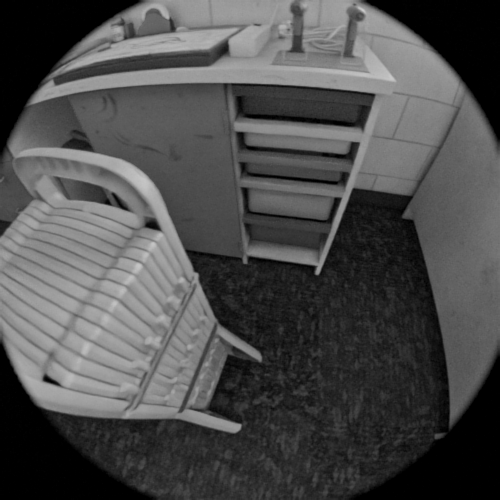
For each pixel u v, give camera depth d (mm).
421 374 780
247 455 667
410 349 837
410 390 751
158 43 550
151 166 710
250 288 1020
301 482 613
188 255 1137
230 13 737
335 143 571
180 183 745
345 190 666
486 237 623
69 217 326
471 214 704
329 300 976
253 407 753
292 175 673
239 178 710
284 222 809
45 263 274
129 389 281
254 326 921
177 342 413
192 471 638
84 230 306
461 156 769
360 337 878
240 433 706
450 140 840
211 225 886
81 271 302
